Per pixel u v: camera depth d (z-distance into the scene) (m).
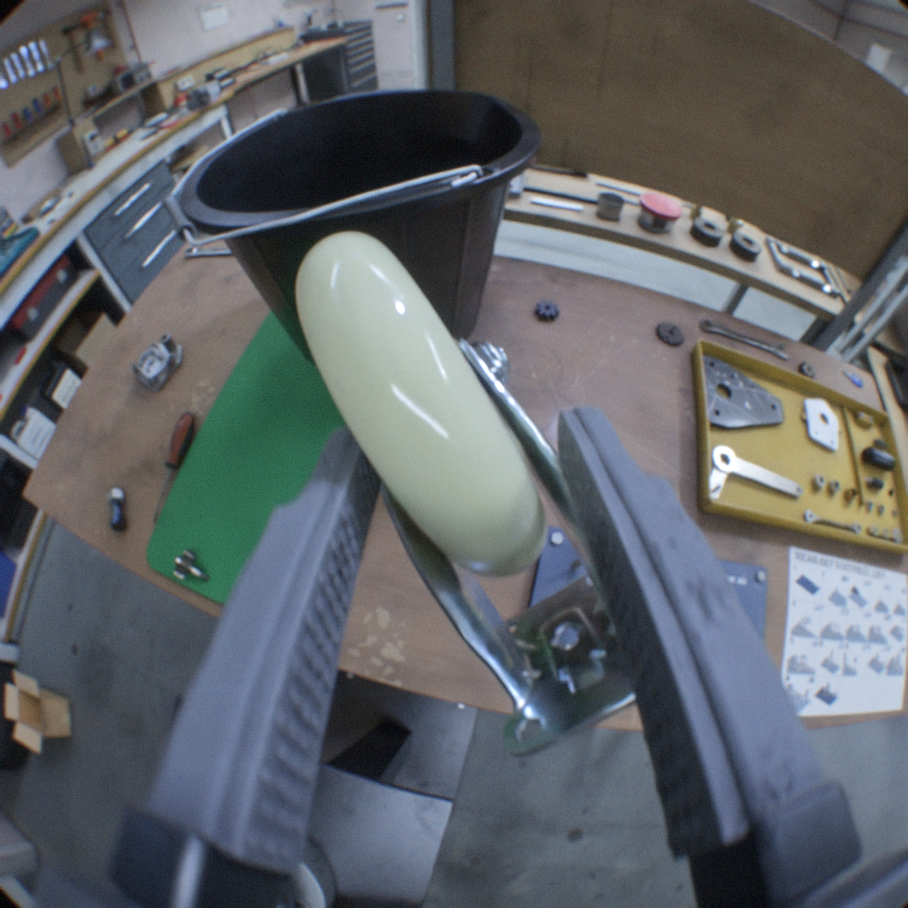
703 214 0.712
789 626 0.350
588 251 2.000
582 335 0.528
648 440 0.457
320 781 0.322
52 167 1.095
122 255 1.364
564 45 0.380
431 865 0.281
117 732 0.946
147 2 0.922
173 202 0.254
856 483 0.422
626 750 1.003
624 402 0.481
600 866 0.814
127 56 1.101
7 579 1.019
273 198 0.400
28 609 1.107
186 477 0.433
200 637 1.151
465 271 0.349
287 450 0.448
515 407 0.119
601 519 0.072
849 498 0.404
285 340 0.524
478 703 0.337
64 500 0.418
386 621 0.372
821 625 0.345
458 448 0.081
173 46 1.351
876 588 0.356
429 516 0.088
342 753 0.670
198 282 0.605
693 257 0.642
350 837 0.294
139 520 0.411
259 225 0.217
